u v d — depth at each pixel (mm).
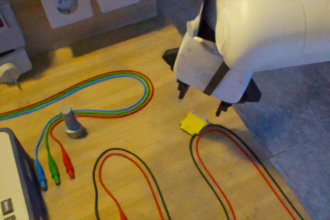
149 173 672
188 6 2291
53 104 775
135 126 733
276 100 1843
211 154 688
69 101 778
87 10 777
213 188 645
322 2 335
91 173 678
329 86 1877
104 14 857
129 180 666
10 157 619
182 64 539
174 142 707
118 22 888
